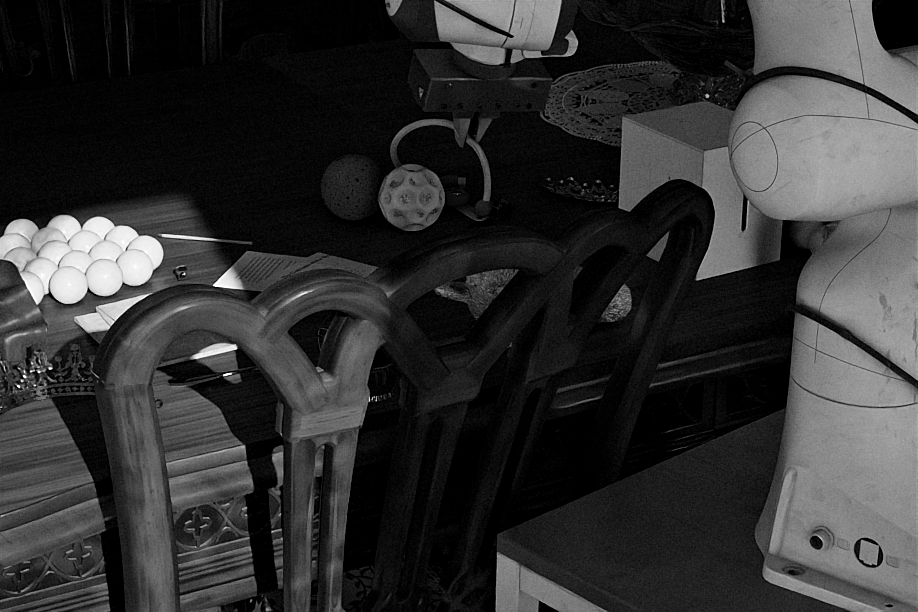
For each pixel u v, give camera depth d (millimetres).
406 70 2660
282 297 1379
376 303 1411
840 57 1376
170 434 1661
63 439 1650
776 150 1357
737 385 1931
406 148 2358
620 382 1694
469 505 1654
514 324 1504
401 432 1541
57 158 2309
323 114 2477
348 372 1445
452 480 1795
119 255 1962
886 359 1445
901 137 1373
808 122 1348
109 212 2146
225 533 1692
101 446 1639
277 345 1399
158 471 1439
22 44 3665
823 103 1356
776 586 1504
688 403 1907
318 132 2410
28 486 1573
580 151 2357
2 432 1660
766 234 2019
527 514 1834
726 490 1644
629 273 1563
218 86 2581
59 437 1653
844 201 1375
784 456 1516
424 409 1511
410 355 1462
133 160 2306
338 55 2723
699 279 1989
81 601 1635
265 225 2116
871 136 1360
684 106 2070
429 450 1578
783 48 1398
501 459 1620
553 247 1475
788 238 2101
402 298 1421
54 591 1624
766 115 1364
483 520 1655
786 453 1514
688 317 1903
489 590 1713
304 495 1520
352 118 2463
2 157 2310
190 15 3814
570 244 1492
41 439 1649
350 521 1749
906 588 1465
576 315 1558
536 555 1544
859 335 1445
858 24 1388
